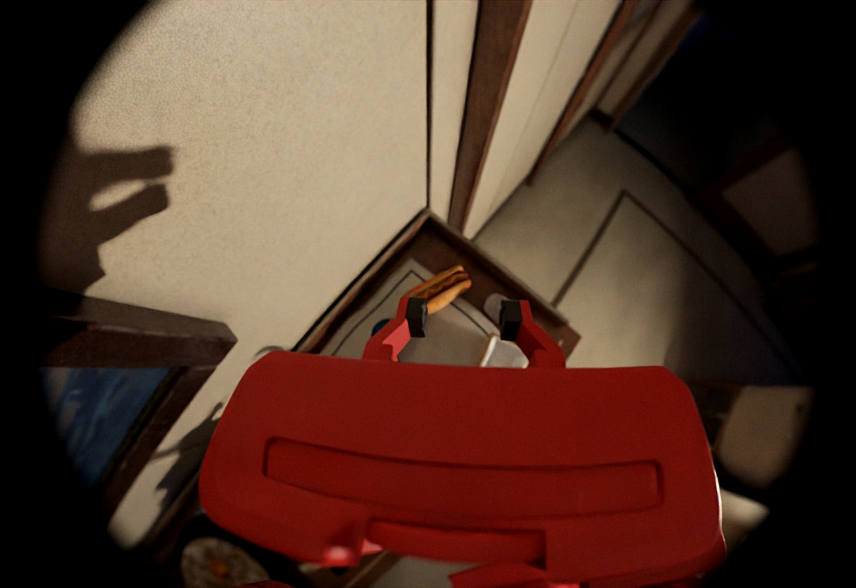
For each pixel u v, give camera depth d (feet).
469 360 1.719
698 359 4.514
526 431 0.263
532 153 3.811
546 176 5.453
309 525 0.185
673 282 4.924
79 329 0.334
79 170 0.272
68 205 0.282
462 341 1.748
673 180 5.612
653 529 0.171
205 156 0.476
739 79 6.413
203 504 0.193
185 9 0.254
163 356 0.582
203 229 0.591
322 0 0.414
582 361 4.519
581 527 0.188
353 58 0.596
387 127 0.931
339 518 0.202
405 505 0.225
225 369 1.074
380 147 0.988
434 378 0.318
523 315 0.416
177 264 0.579
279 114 0.559
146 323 0.510
